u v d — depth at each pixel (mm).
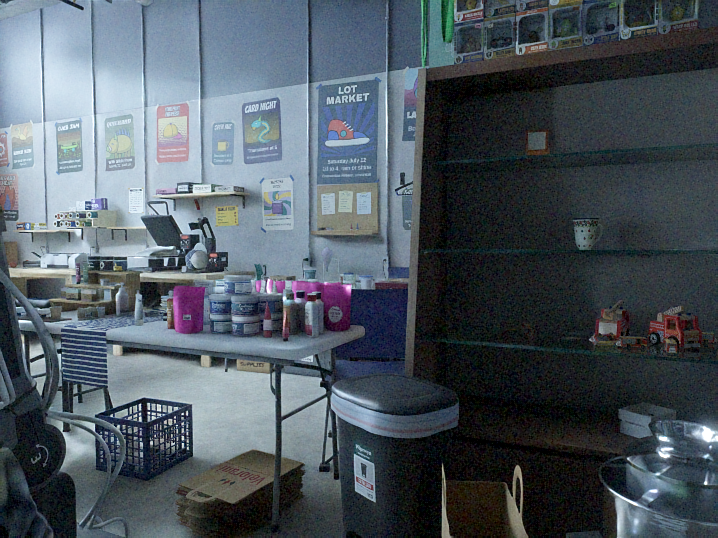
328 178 5039
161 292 5913
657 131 2120
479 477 2013
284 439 3113
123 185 6189
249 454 2487
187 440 3098
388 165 4778
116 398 3931
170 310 2434
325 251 4843
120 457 601
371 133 4833
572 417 2172
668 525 985
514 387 2401
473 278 2459
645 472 1053
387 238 4792
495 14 2076
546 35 1999
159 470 2645
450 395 1774
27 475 495
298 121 5154
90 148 6396
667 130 2105
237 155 5479
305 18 5071
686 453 1053
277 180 5284
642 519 1018
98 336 2444
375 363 3119
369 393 1781
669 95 2097
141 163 6053
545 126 2297
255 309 2271
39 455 505
